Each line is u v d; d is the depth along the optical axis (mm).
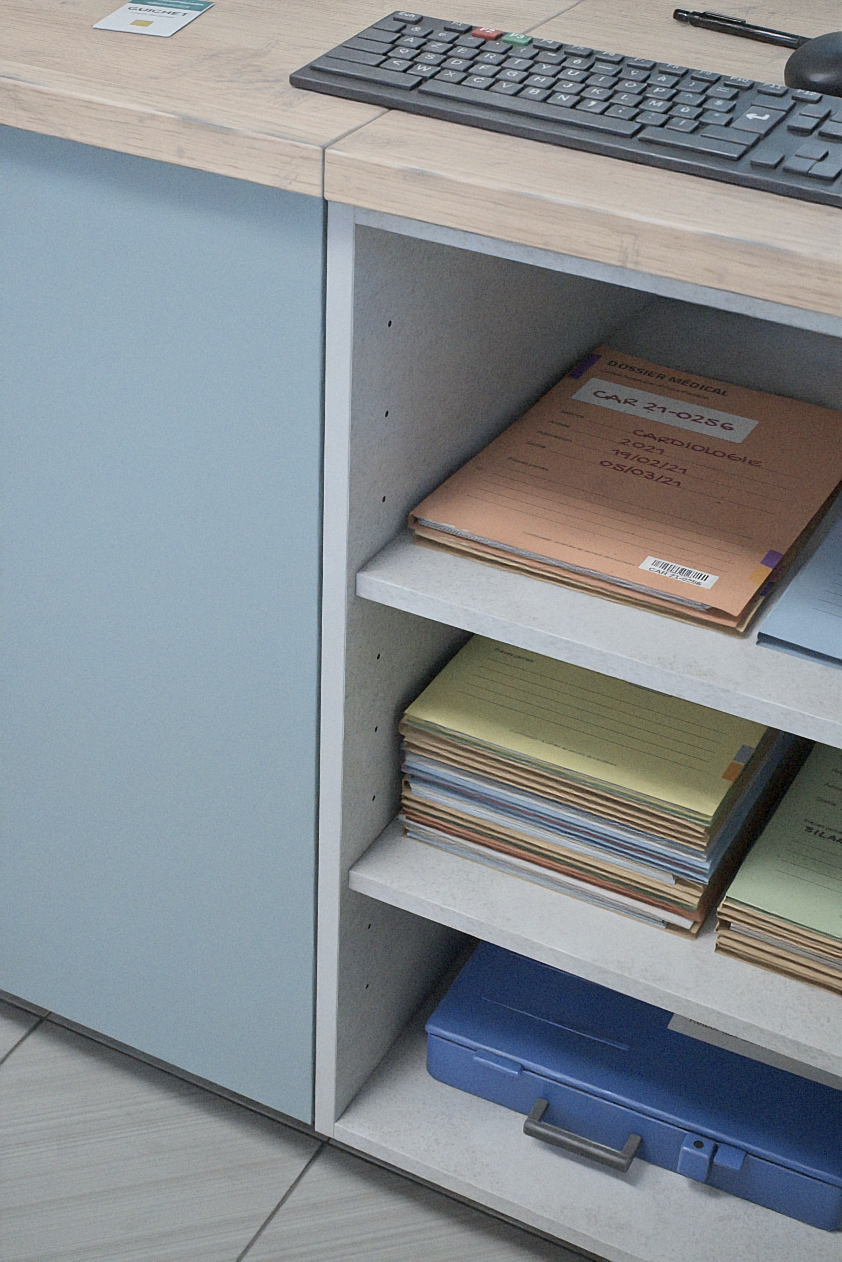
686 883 1351
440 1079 1585
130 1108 1683
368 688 1349
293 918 1449
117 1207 1593
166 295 1215
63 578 1388
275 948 1476
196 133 1119
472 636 1510
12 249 1258
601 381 1481
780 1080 1524
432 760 1398
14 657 1456
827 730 1153
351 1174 1632
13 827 1559
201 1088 1709
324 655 1303
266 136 1098
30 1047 1740
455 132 1112
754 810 1436
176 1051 1602
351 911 1446
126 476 1309
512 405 1442
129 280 1224
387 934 1533
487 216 1054
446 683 1417
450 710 1388
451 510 1303
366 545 1274
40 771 1508
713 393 1471
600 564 1251
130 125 1139
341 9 1318
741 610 1229
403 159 1070
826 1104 1505
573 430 1410
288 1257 1557
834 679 1186
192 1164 1634
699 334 1612
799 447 1401
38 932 1613
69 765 1487
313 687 1321
